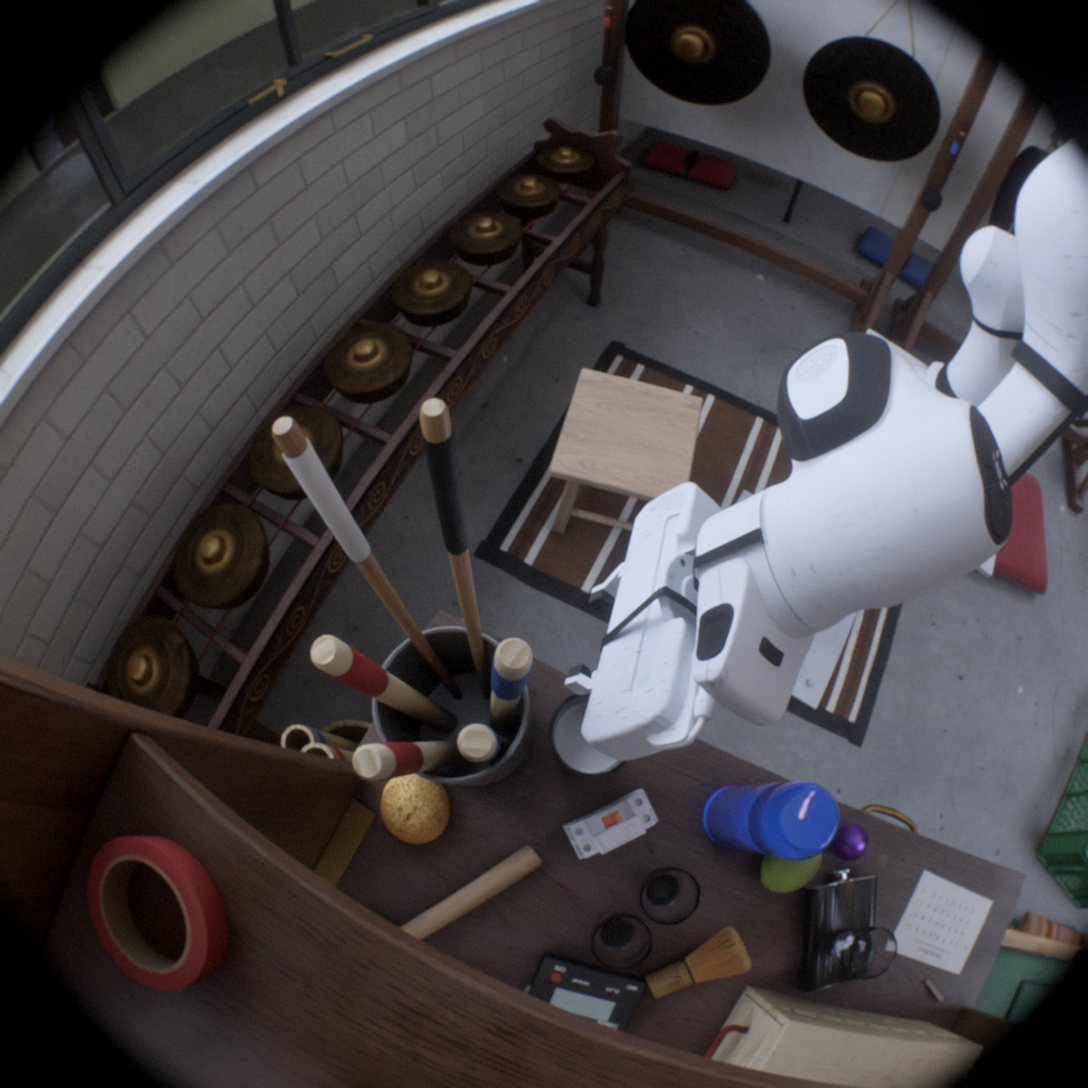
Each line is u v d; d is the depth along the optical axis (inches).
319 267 44.59
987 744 51.99
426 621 57.80
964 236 52.40
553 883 21.07
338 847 21.21
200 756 10.67
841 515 10.22
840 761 52.25
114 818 7.45
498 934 20.15
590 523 61.86
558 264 54.10
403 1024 6.52
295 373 49.06
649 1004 18.84
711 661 11.33
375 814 21.87
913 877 20.46
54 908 6.53
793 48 51.90
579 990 18.33
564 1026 6.61
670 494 17.16
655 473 49.79
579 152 56.07
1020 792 49.31
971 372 24.27
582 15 54.15
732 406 68.33
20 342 23.15
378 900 20.53
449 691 22.71
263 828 14.92
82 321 25.52
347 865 20.95
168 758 8.35
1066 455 68.24
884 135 46.38
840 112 47.04
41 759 6.08
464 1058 6.32
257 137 30.21
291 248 40.20
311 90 33.39
